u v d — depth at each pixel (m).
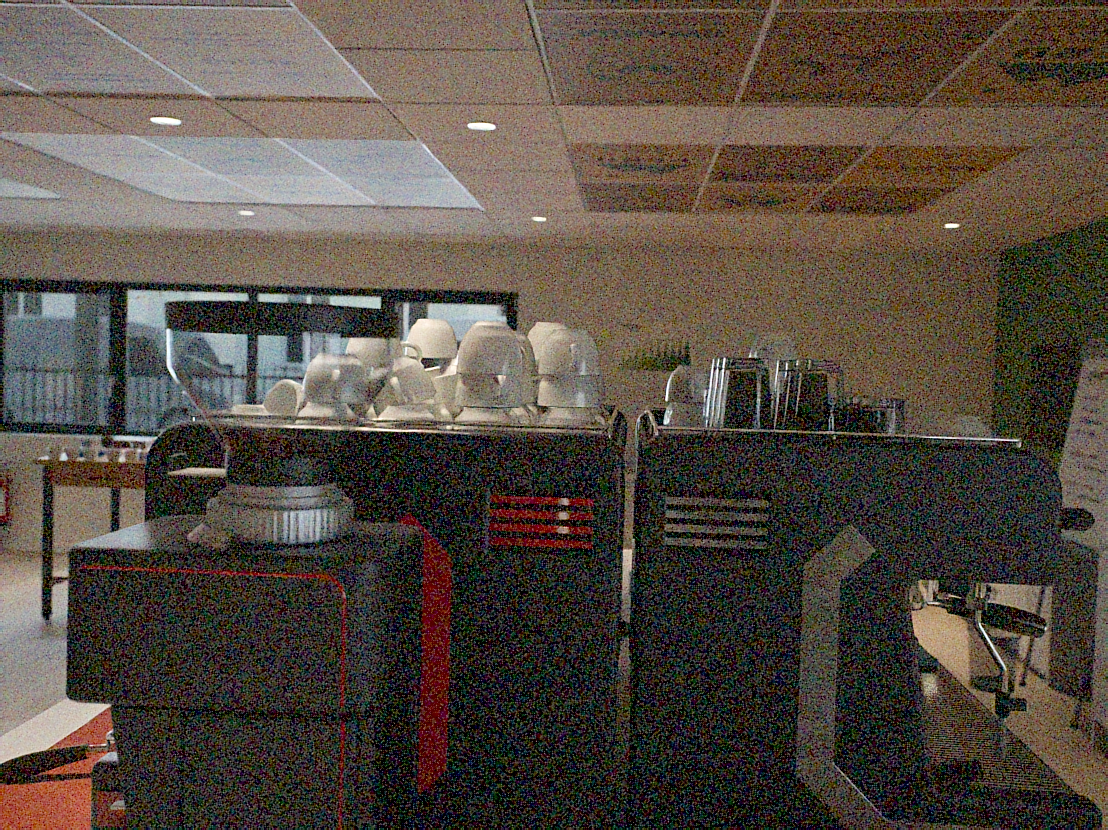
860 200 5.575
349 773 0.899
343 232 7.531
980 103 3.555
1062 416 6.206
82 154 4.958
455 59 3.170
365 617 0.894
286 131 4.245
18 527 8.294
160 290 8.272
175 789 0.911
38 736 1.860
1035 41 2.903
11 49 3.279
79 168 5.281
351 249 7.990
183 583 0.898
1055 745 4.563
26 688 4.920
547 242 7.755
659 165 4.763
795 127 3.916
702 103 3.635
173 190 5.937
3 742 1.829
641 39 2.958
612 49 3.057
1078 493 5.115
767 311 7.764
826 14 2.718
